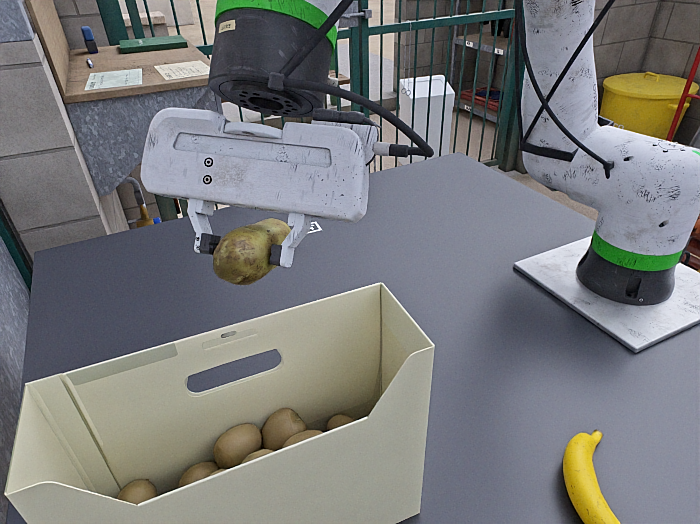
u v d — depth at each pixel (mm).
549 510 552
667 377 706
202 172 413
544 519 544
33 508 325
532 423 648
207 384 725
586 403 672
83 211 1333
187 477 479
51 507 331
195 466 489
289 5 371
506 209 1142
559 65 746
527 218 1103
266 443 493
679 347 755
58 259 1030
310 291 906
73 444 436
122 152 1427
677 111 2511
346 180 386
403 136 3337
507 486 577
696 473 584
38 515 330
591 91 781
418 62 4385
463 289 894
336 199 387
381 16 2430
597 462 599
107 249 1057
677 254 788
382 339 524
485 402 679
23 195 1253
